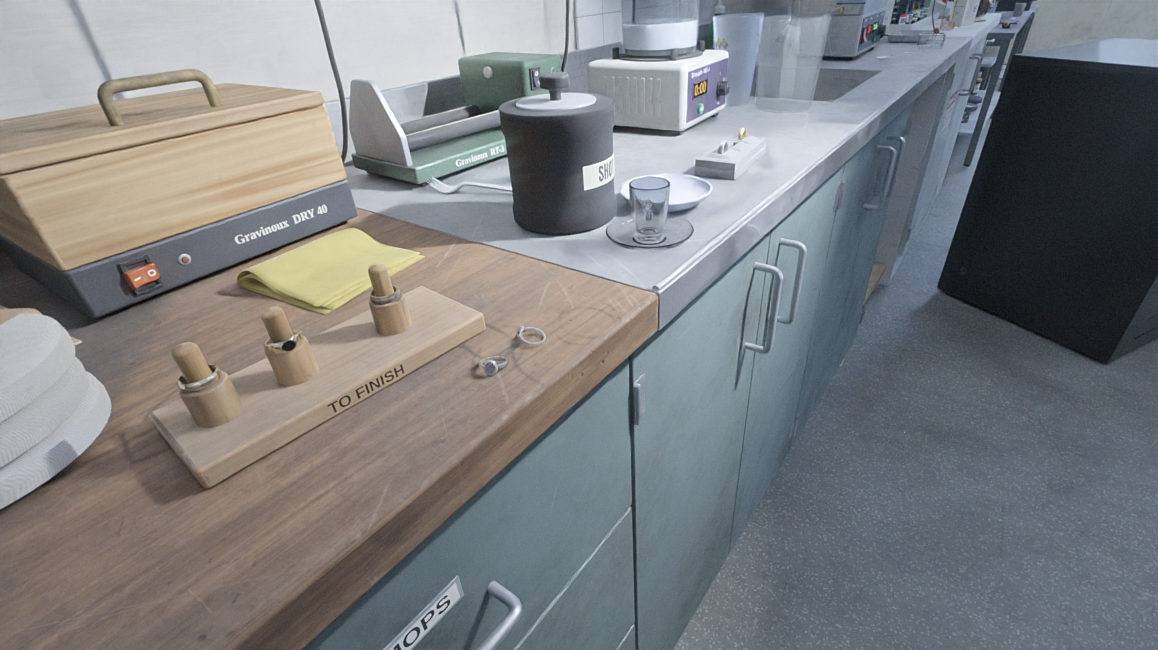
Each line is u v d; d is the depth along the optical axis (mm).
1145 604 1125
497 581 441
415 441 325
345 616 318
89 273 445
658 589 809
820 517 1339
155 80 466
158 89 641
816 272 1046
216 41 673
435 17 899
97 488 306
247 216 532
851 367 1824
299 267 509
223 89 600
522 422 353
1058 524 1290
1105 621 1101
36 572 263
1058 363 1788
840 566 1228
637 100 885
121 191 448
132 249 466
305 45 754
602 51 1234
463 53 962
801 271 798
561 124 509
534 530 466
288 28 732
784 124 918
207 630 235
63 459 313
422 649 387
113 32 597
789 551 1266
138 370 402
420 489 296
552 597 531
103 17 587
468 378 374
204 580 255
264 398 341
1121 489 1364
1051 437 1520
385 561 289
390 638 356
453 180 749
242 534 275
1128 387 1676
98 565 264
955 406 1643
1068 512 1316
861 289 1575
